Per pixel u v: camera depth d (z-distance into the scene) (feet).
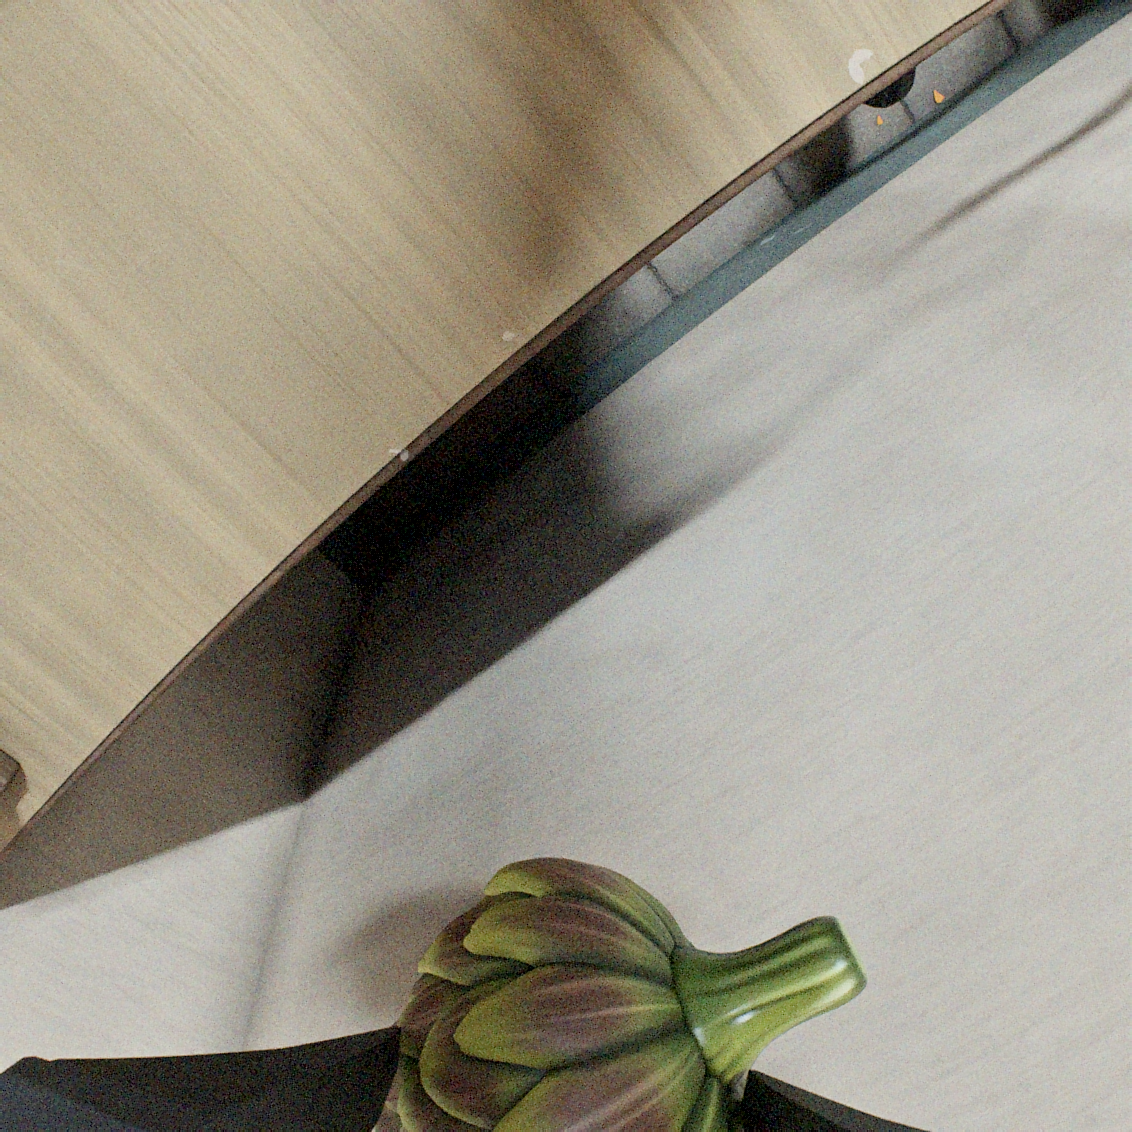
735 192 0.513
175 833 1.504
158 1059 0.253
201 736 1.756
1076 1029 0.492
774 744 0.996
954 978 0.606
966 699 0.824
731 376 1.992
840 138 2.593
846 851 0.798
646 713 1.237
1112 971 0.504
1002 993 0.563
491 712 1.591
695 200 0.509
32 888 1.128
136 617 0.647
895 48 0.454
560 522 2.077
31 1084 0.195
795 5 0.438
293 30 0.426
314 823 1.791
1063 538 0.870
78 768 0.745
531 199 0.502
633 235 0.520
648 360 2.559
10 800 0.761
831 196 2.547
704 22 0.444
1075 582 0.813
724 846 0.927
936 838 0.729
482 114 0.469
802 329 1.896
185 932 1.359
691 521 1.588
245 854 1.639
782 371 1.799
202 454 0.576
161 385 0.543
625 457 2.092
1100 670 0.713
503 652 1.754
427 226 0.506
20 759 0.728
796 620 1.143
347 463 0.592
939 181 1.986
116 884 1.293
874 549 1.127
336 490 0.602
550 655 1.594
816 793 0.888
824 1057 0.634
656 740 1.171
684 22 0.444
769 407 1.711
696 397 2.053
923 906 0.684
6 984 0.969
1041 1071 0.487
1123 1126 0.407
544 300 0.540
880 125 2.567
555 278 0.532
